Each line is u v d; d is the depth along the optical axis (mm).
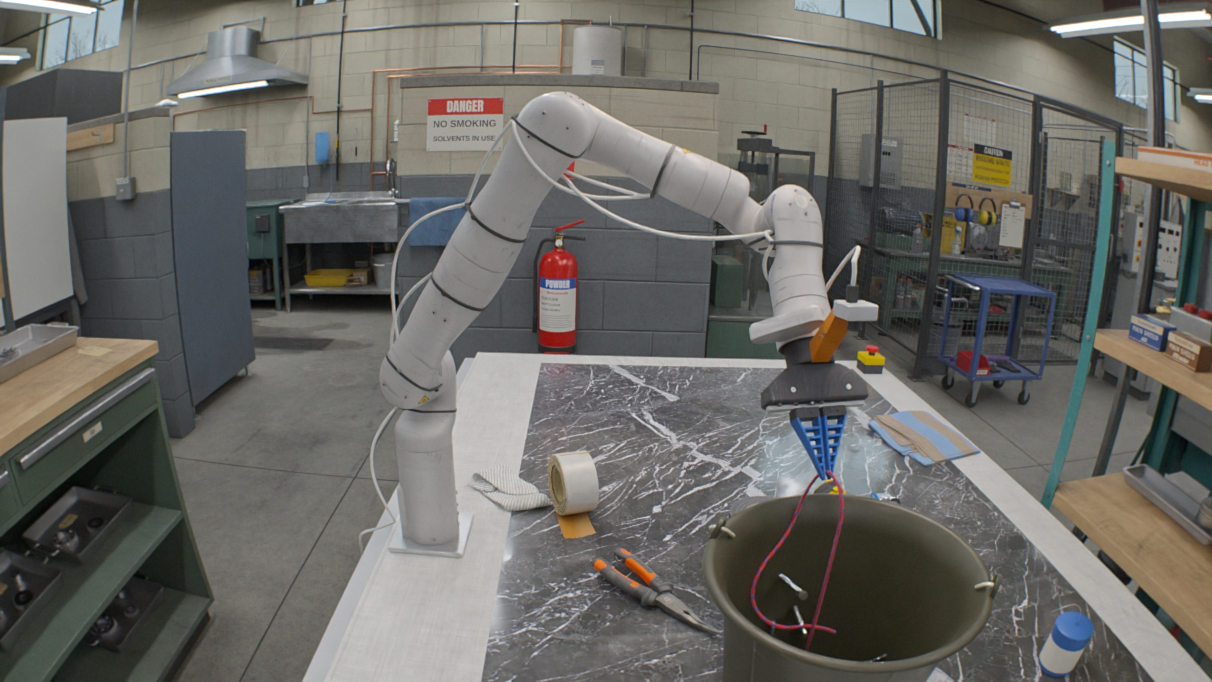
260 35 5007
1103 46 5150
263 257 4994
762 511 732
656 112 2434
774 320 718
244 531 2085
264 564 1917
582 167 2482
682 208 2539
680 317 2658
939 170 3643
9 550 1011
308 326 4744
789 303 753
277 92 5199
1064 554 930
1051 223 5544
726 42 5272
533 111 752
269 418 3075
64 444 978
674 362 2005
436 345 888
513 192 792
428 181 2470
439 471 982
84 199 2376
